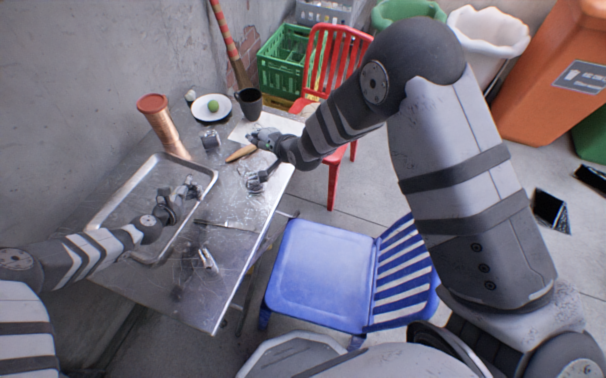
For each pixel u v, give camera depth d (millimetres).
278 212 1517
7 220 711
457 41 230
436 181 232
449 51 223
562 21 1505
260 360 1024
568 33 1416
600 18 1283
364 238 1137
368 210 1668
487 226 219
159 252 764
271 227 1587
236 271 747
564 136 2064
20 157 694
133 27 873
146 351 1239
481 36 2006
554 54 1499
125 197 856
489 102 2170
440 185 230
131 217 820
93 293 1066
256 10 1545
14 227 732
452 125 224
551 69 1547
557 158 1943
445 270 264
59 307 941
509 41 1856
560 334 229
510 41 1844
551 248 1571
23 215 743
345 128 340
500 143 237
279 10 1820
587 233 1630
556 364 220
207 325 674
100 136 884
